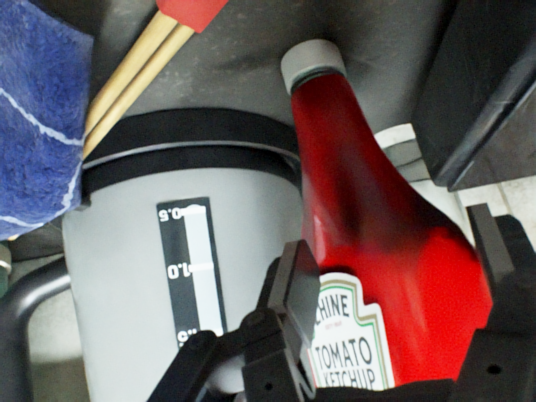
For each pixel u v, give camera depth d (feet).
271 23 0.631
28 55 0.495
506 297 0.351
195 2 0.488
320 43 0.674
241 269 0.756
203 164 0.792
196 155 0.796
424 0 0.643
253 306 0.745
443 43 0.669
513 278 0.365
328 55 0.668
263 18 0.619
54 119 0.527
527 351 0.288
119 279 0.746
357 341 0.496
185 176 0.779
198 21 0.510
